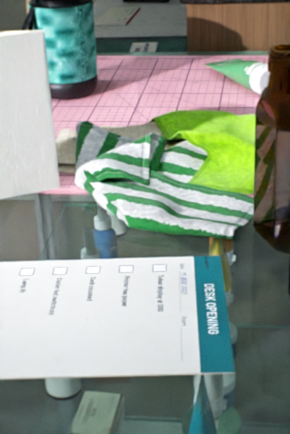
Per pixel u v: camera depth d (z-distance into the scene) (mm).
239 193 734
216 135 779
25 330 565
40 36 702
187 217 694
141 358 531
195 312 576
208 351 535
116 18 2310
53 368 526
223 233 661
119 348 542
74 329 564
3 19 2990
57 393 857
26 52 704
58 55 964
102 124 917
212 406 820
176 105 963
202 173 774
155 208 692
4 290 613
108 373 519
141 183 741
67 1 950
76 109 966
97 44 2027
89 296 601
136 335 554
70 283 618
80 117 941
